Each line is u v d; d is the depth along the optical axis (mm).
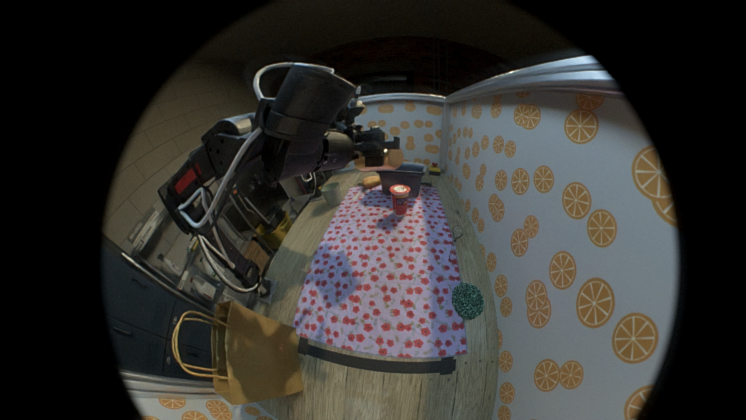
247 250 934
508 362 197
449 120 473
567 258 94
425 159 780
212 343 80
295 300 362
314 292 375
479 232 438
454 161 584
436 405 201
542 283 155
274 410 154
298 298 366
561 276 107
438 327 309
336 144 111
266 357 167
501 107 115
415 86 860
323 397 215
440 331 303
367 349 291
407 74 661
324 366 265
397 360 275
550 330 111
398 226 496
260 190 1182
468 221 506
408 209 549
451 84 692
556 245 119
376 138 132
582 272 62
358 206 581
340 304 355
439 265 402
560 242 109
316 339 302
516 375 152
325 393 223
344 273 405
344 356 282
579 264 68
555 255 123
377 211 550
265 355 167
